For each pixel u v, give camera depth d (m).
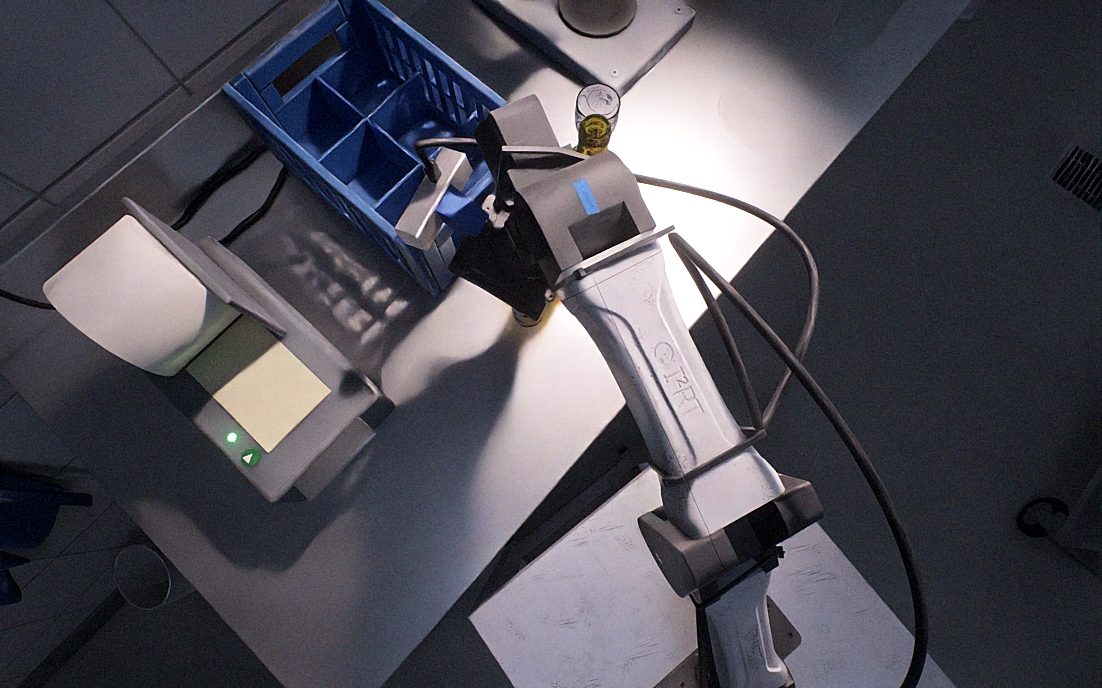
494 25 0.785
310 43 0.631
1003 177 1.751
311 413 0.557
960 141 1.782
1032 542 1.478
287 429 0.550
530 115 0.378
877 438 1.543
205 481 0.626
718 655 0.486
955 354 1.605
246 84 0.603
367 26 0.671
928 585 1.449
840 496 1.503
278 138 0.578
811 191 1.732
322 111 0.713
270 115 0.655
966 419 1.558
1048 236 1.701
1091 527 1.489
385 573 0.604
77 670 1.380
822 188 1.735
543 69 0.768
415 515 0.619
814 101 0.759
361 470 0.631
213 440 0.550
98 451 0.633
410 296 0.683
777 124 0.749
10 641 1.144
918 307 1.640
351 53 0.686
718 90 0.762
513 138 0.377
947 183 1.744
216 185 0.719
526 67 0.768
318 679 0.578
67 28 0.521
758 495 0.321
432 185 0.469
